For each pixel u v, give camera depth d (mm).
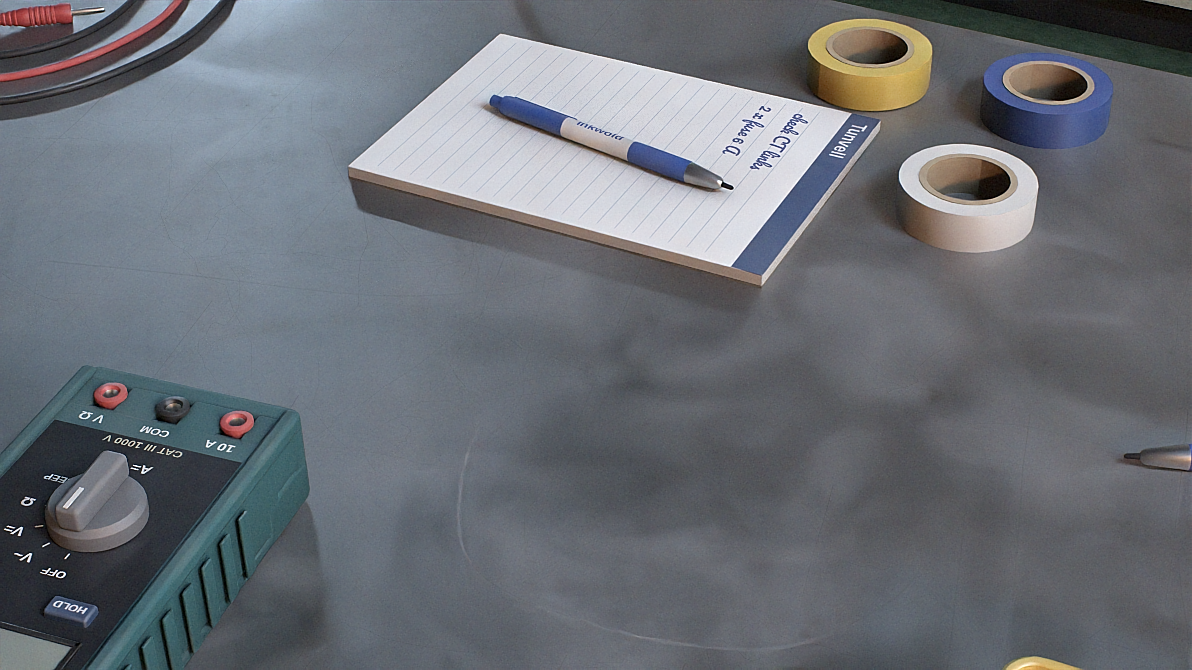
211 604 670
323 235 885
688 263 858
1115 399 782
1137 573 701
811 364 803
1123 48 2813
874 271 857
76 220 898
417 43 1033
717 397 786
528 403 784
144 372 804
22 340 823
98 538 650
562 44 1031
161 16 1054
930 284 848
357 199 909
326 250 875
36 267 867
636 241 866
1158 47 2815
